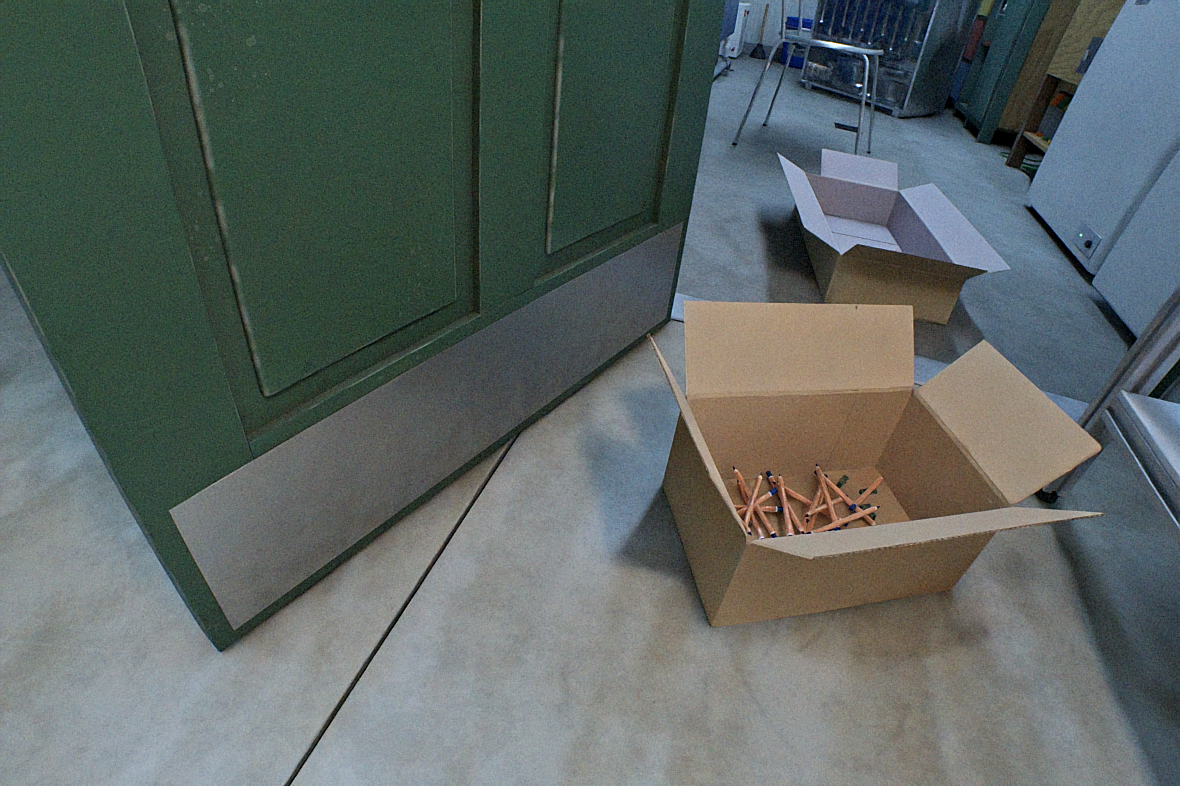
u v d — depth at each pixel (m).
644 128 0.853
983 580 0.769
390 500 0.755
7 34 0.289
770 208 1.815
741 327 0.792
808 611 0.720
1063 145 1.928
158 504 0.490
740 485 0.877
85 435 0.876
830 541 0.556
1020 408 0.708
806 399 0.818
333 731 0.578
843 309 0.810
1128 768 0.576
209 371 0.482
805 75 3.672
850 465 0.922
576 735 0.597
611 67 0.731
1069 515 0.547
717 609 0.683
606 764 0.574
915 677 0.656
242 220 0.454
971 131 3.299
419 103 0.537
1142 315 1.292
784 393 0.807
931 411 0.801
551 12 0.619
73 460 0.832
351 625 0.677
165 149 0.388
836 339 0.811
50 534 0.726
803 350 0.805
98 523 0.749
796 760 0.580
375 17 0.461
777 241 1.616
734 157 2.220
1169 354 0.708
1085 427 0.813
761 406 0.815
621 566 0.771
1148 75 1.538
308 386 0.592
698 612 0.722
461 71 0.565
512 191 0.688
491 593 0.728
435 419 0.758
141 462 0.462
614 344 1.065
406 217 0.589
